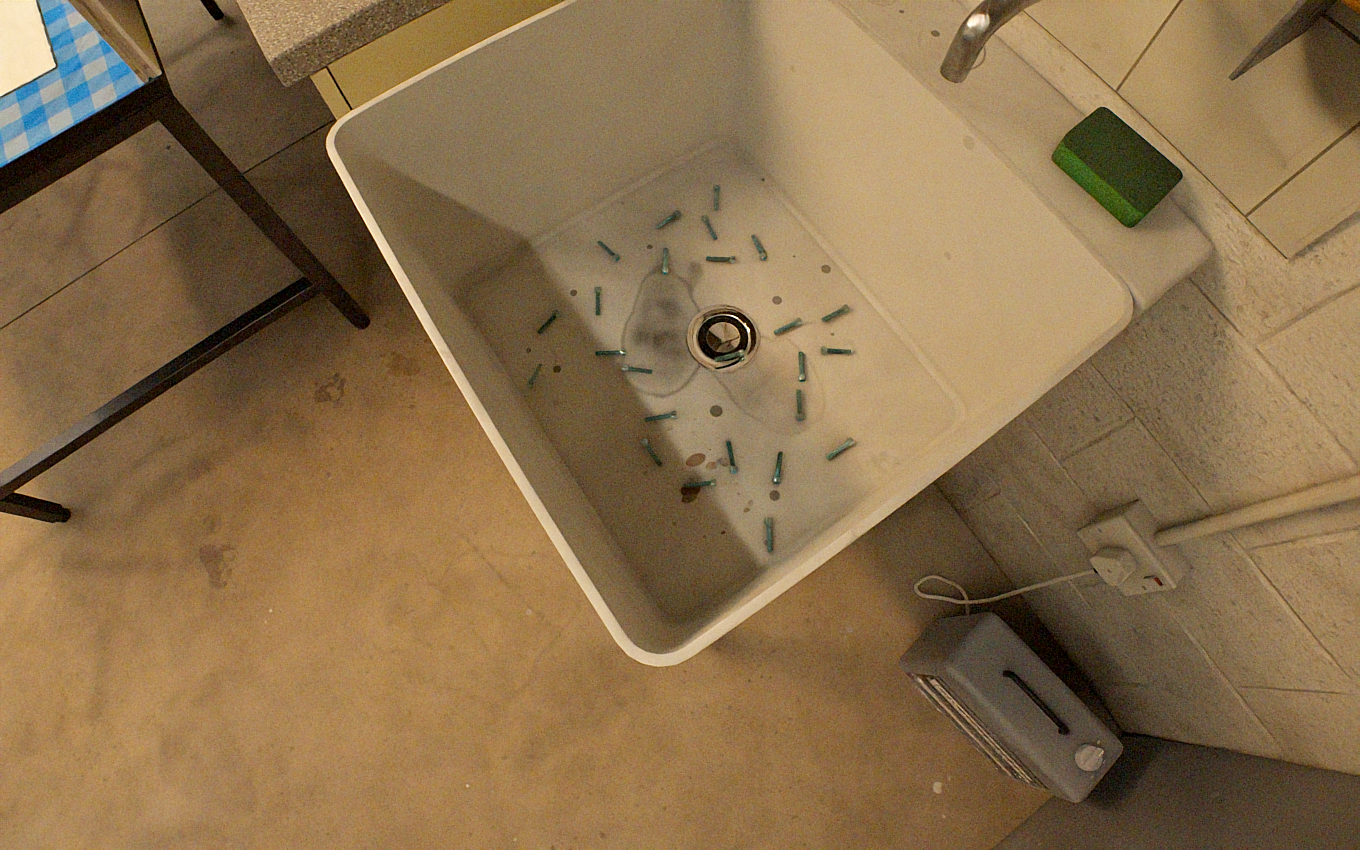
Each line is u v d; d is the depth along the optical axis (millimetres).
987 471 1151
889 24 636
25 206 1645
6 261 1586
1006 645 994
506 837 1152
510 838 1151
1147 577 825
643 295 886
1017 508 1126
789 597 1289
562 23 665
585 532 635
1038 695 968
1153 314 665
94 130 781
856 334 864
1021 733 951
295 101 1725
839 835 1146
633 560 777
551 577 1308
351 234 1574
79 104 771
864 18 638
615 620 460
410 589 1303
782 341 862
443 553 1325
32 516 1270
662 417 825
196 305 1522
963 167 624
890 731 1204
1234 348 596
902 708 1217
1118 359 744
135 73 760
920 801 1161
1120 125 555
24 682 1236
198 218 1607
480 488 1368
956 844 1133
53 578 1308
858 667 1244
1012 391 705
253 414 1428
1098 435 849
